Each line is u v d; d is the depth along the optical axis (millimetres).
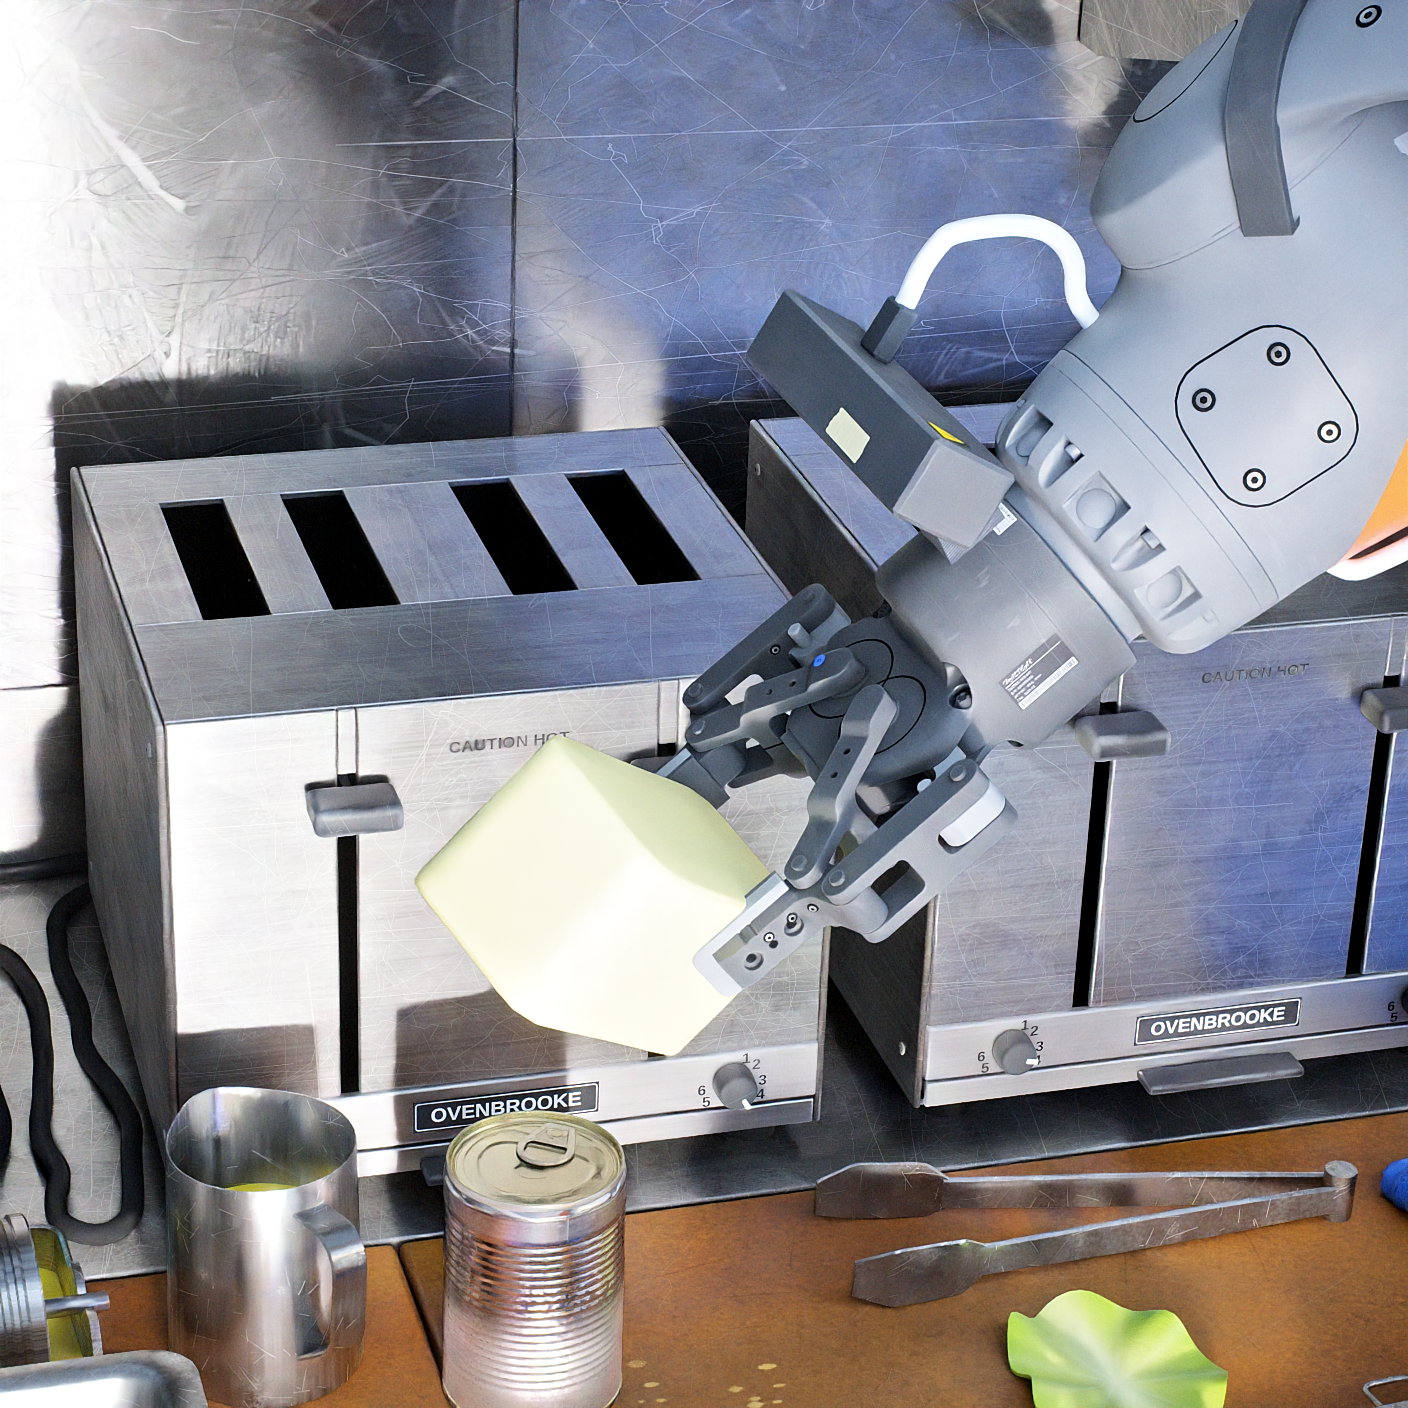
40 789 1847
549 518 1663
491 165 1777
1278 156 1011
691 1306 1516
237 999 1509
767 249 1839
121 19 1694
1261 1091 1694
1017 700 1067
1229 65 1031
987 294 1886
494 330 1816
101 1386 1292
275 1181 1485
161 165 1730
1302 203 1025
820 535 1694
